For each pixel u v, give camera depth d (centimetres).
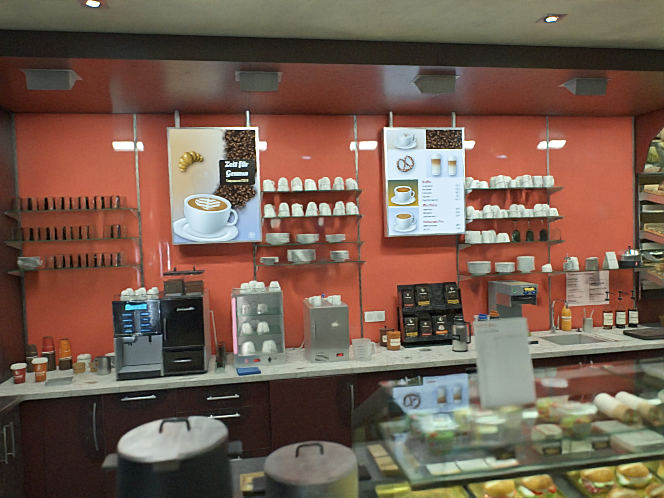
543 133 444.7
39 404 319.7
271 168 405.9
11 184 368.3
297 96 353.8
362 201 419.5
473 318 440.2
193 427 153.4
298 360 375.8
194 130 381.6
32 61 267.2
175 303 341.2
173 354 342.6
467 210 423.1
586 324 441.4
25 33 258.7
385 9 248.8
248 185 389.9
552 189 439.0
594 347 385.1
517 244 444.5
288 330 413.3
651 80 343.3
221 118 397.9
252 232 391.7
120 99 346.4
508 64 303.7
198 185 383.6
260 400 343.2
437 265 432.8
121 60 270.2
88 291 386.1
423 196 413.9
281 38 280.5
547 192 446.4
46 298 381.3
